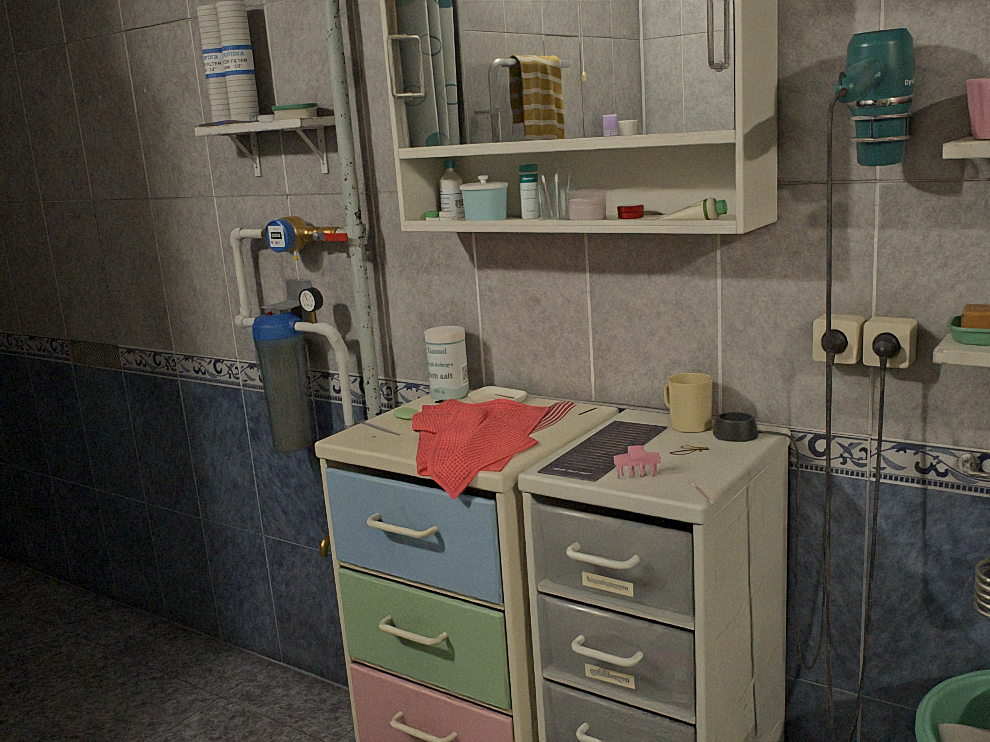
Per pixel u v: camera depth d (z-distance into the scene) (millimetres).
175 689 2531
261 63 2090
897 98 1287
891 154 1324
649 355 1726
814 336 1499
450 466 1515
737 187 1401
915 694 1600
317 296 2057
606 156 1667
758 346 1604
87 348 2787
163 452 2685
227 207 2272
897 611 1581
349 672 1823
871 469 1546
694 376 1646
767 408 1623
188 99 2253
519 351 1889
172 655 2701
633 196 1657
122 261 2567
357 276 1998
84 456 2937
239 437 2468
